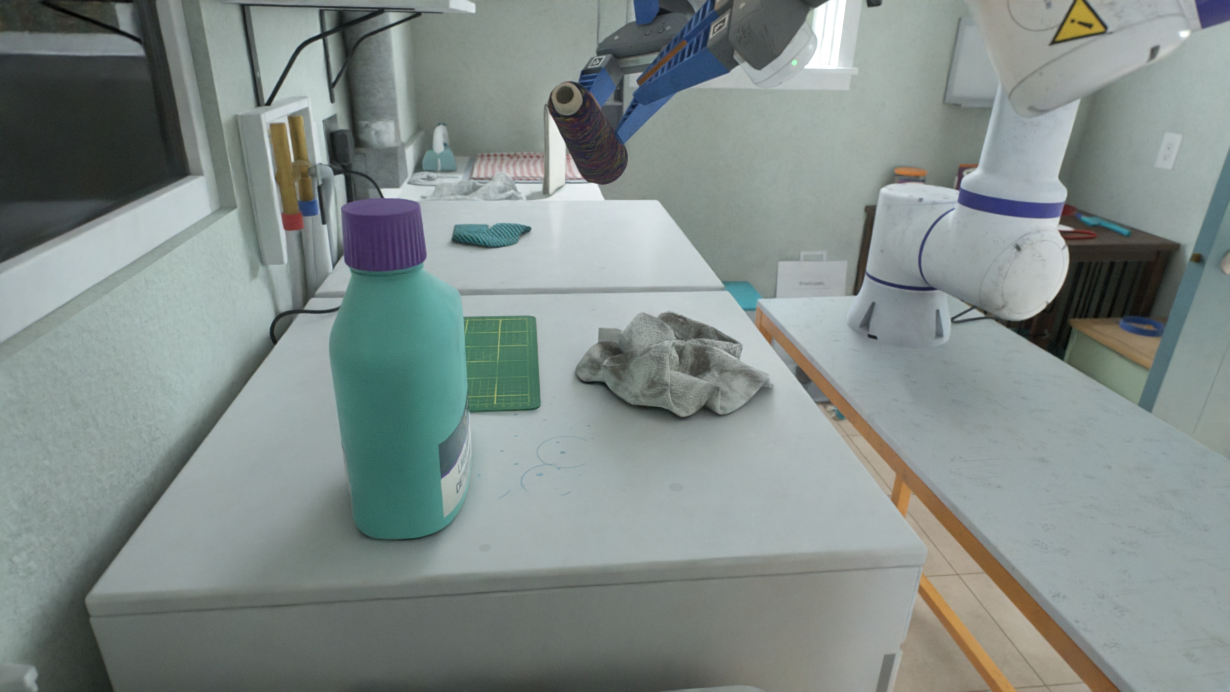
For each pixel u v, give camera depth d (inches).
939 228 50.16
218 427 31.92
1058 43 17.15
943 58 114.04
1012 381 50.31
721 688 24.60
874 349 54.82
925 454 41.35
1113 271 115.98
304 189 46.80
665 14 32.38
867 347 55.13
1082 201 122.07
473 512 26.81
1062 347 127.41
